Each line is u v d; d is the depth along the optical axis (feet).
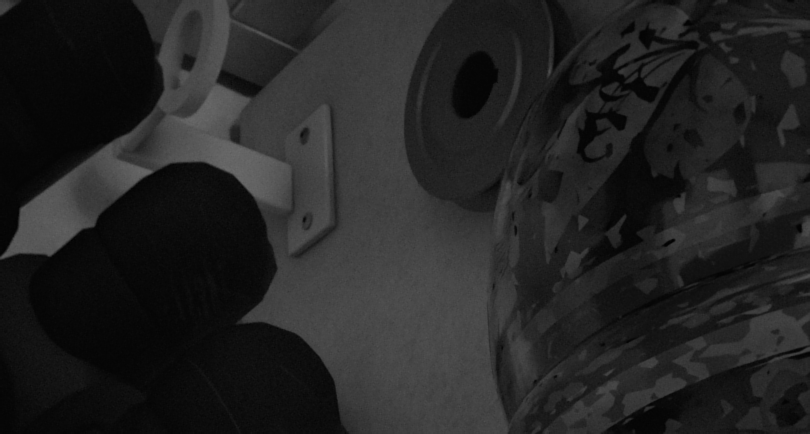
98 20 0.269
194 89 1.234
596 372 0.580
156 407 0.241
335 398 0.259
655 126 0.576
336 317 1.503
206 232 0.274
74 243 0.274
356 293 1.475
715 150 0.553
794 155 0.538
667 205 0.560
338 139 1.563
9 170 0.273
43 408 0.257
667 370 0.562
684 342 0.548
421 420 1.336
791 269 0.522
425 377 1.342
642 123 0.582
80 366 0.266
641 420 0.594
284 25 1.735
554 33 1.171
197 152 1.479
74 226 1.562
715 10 0.594
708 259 0.547
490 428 1.244
